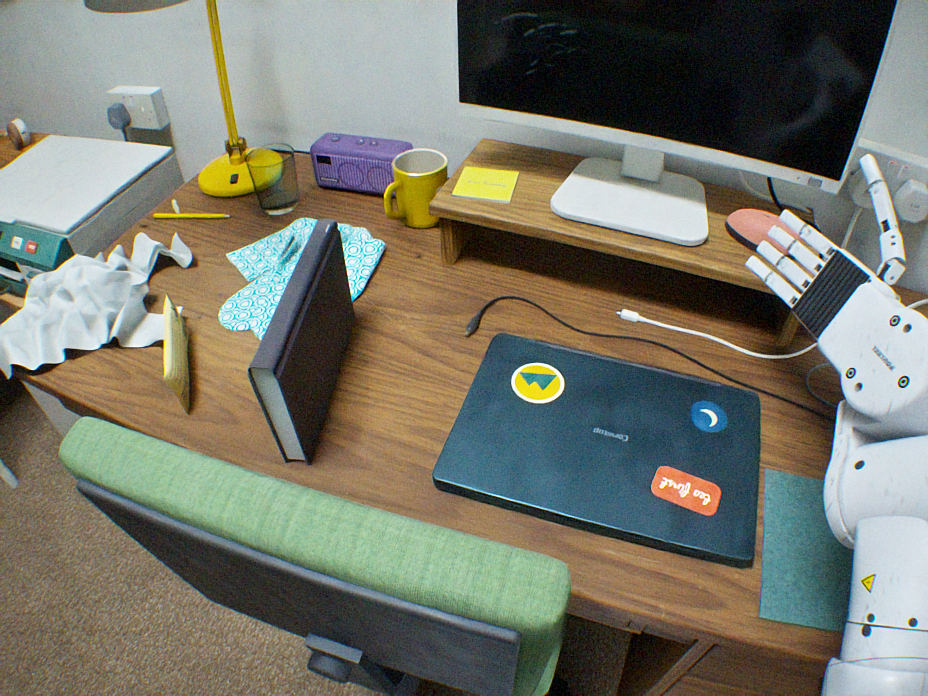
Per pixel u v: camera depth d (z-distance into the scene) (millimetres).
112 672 1097
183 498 393
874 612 326
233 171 998
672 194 772
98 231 943
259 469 614
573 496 572
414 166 907
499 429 627
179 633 1174
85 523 1346
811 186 656
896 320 373
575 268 842
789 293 563
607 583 530
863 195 734
